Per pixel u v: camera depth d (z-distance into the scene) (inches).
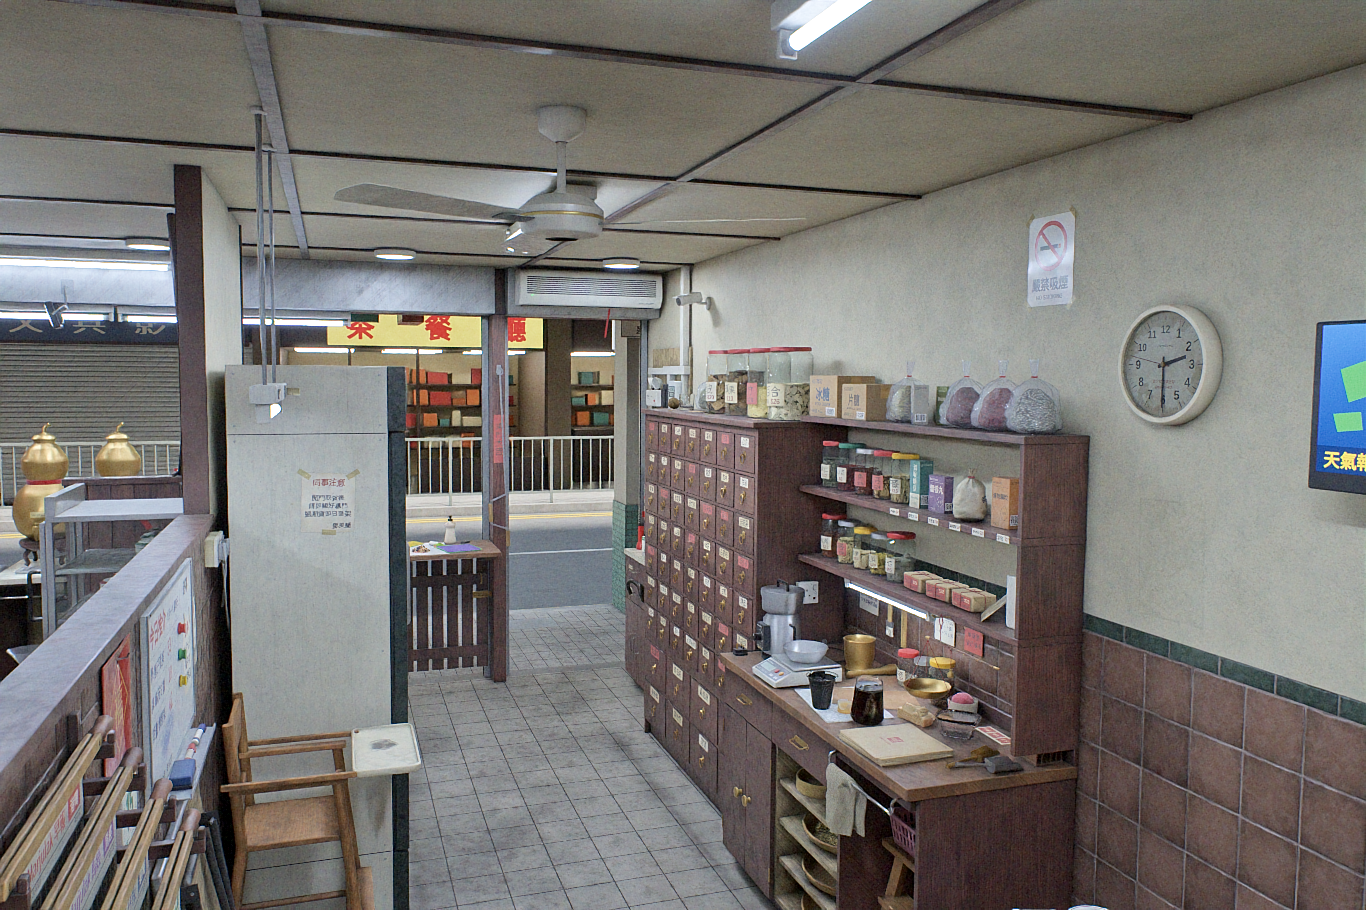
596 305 247.61
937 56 81.47
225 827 142.73
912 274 146.77
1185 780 100.84
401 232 186.69
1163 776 103.54
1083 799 114.71
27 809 52.31
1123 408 108.01
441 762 204.66
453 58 83.02
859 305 161.64
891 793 113.39
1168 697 102.75
